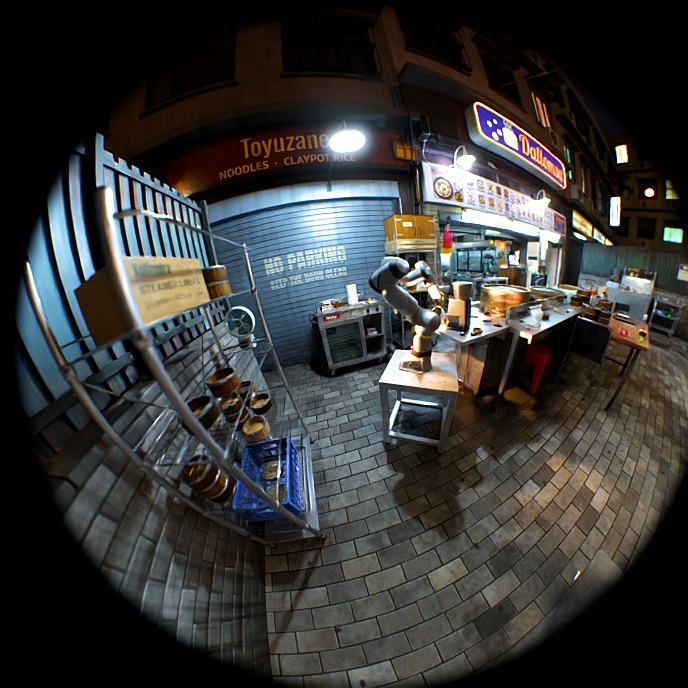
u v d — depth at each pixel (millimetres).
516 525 577
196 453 552
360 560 612
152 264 243
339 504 928
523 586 292
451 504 818
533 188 2570
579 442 819
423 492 932
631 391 886
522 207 2557
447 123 1695
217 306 1210
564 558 300
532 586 271
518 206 2525
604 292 1671
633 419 664
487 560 477
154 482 303
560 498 580
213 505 505
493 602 285
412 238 1991
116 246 125
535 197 2682
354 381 2190
